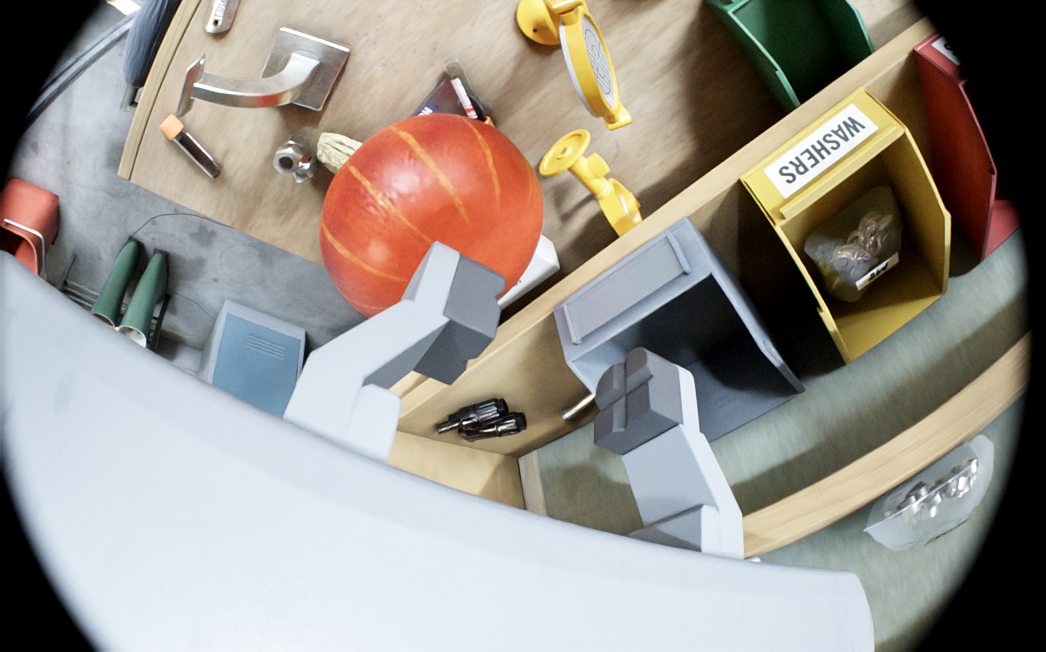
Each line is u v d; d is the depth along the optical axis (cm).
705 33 31.9
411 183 25.8
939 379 23.3
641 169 44.0
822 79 34.6
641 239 27.7
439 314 7.5
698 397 37.8
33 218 91.7
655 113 38.8
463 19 29.9
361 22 28.6
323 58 29.3
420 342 7.2
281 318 183.0
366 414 5.8
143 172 33.4
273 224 42.7
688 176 45.2
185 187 36.4
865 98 17.7
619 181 45.1
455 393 38.3
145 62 27.8
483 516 5.1
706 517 7.8
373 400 6.0
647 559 5.8
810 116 20.7
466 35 31.1
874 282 28.5
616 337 34.2
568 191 45.4
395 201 25.9
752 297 32.2
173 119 29.4
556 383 39.2
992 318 20.2
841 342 25.7
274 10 25.8
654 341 35.4
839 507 14.8
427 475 42.3
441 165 26.2
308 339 196.9
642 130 40.2
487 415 38.4
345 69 31.6
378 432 5.8
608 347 33.5
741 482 33.8
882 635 19.2
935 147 20.3
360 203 26.3
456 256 8.4
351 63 31.3
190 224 135.2
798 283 32.7
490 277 8.6
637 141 41.2
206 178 36.4
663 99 37.5
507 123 38.4
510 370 36.6
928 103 17.6
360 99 34.1
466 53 32.4
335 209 27.3
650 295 25.7
